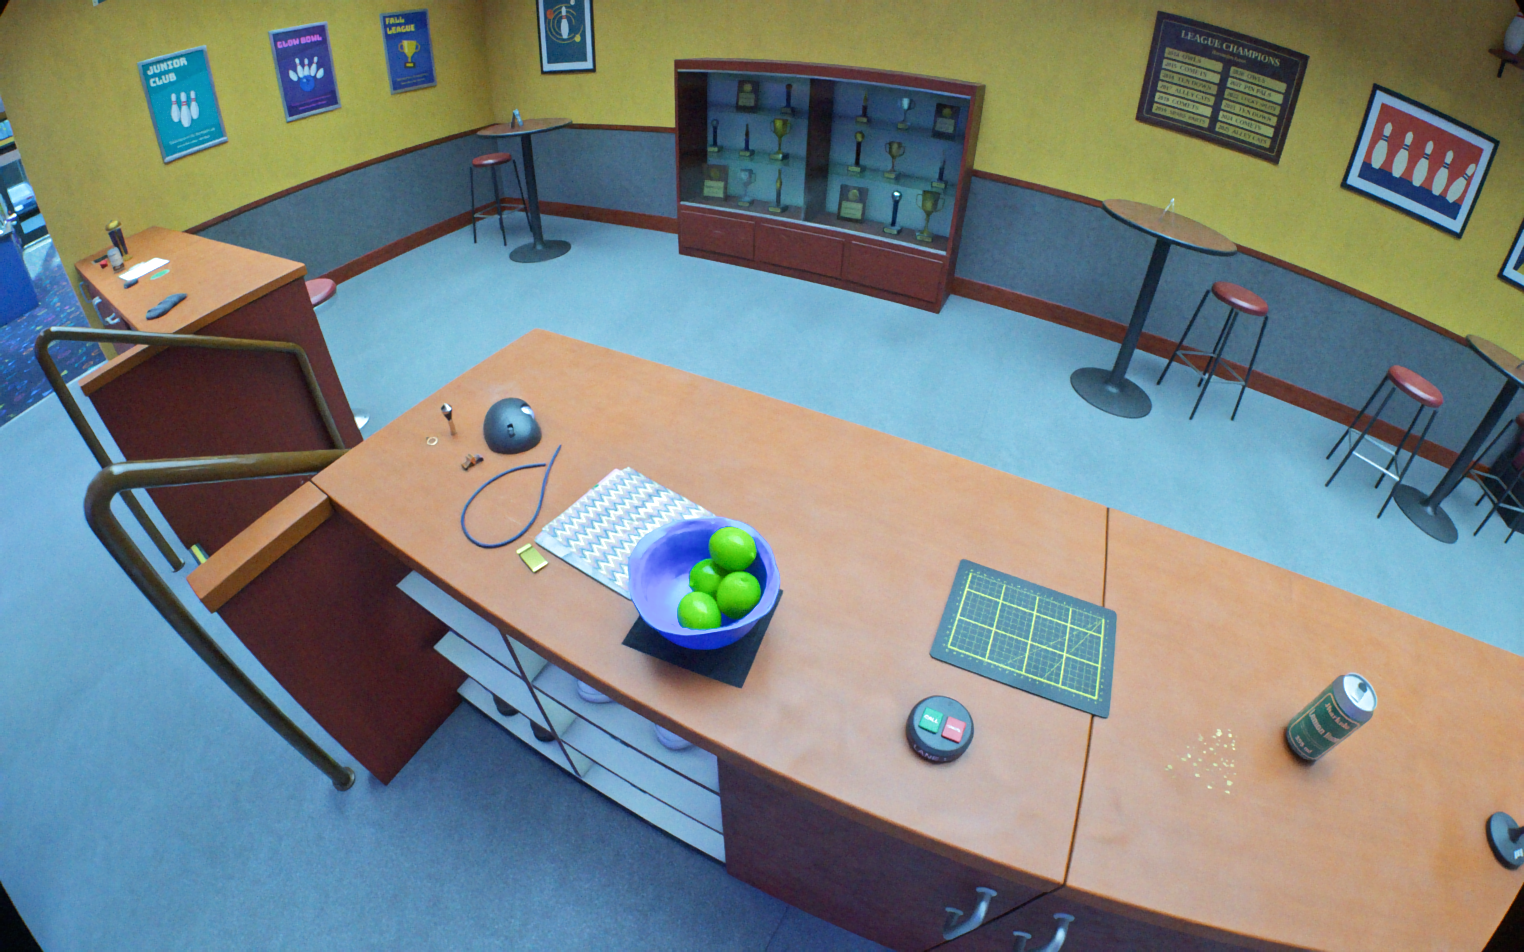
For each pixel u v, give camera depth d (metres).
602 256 4.550
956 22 3.107
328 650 0.917
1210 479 2.599
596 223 5.254
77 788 0.874
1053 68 3.003
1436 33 1.681
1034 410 3.014
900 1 3.175
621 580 0.757
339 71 3.549
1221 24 2.367
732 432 1.021
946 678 0.659
